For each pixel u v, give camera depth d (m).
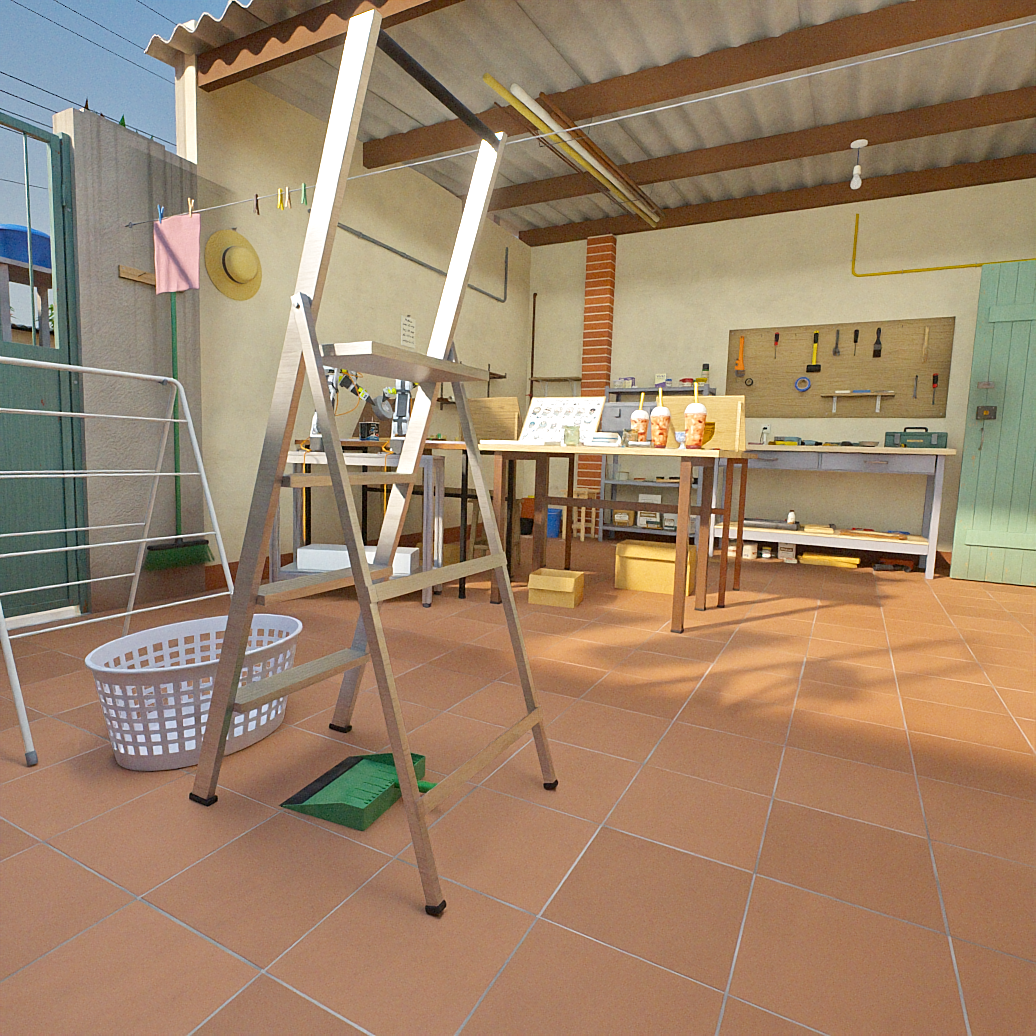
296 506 3.344
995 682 2.250
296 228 3.593
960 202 4.513
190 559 3.166
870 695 2.084
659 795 1.425
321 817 1.293
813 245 4.968
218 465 3.265
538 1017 0.854
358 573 1.053
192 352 3.091
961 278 4.543
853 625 2.981
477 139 3.630
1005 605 3.523
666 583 3.536
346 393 4.044
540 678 2.144
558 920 1.033
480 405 3.853
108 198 2.698
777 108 3.680
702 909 1.069
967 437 4.175
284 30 2.732
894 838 1.289
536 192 4.711
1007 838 1.302
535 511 3.561
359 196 4.013
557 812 1.345
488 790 1.424
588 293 5.738
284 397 1.130
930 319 4.635
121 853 1.165
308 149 3.626
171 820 1.272
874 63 3.148
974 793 1.478
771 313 5.147
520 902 1.072
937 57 3.092
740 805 1.394
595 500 3.387
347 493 1.059
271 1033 0.818
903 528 4.829
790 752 1.657
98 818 1.271
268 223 3.423
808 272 4.999
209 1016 0.841
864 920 1.055
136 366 2.857
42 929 0.979
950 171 4.464
